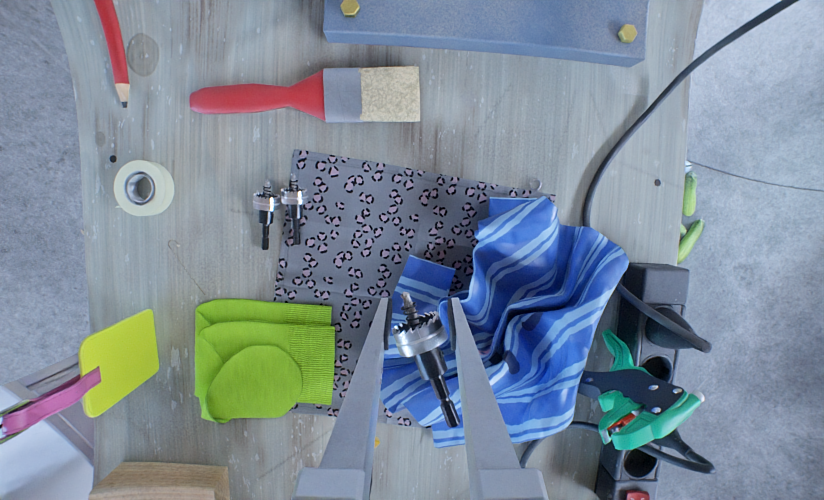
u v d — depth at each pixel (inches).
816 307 55.63
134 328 16.23
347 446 5.17
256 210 17.44
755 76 51.41
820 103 52.27
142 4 16.19
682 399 12.41
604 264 16.06
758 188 53.23
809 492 58.59
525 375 16.75
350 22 15.56
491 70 17.27
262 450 18.71
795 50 51.31
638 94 17.71
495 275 18.01
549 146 17.78
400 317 17.51
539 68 17.36
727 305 54.99
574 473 19.72
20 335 50.33
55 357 50.87
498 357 17.85
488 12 15.78
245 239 17.55
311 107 16.54
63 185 48.44
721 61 50.94
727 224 53.59
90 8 16.15
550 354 17.35
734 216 53.51
